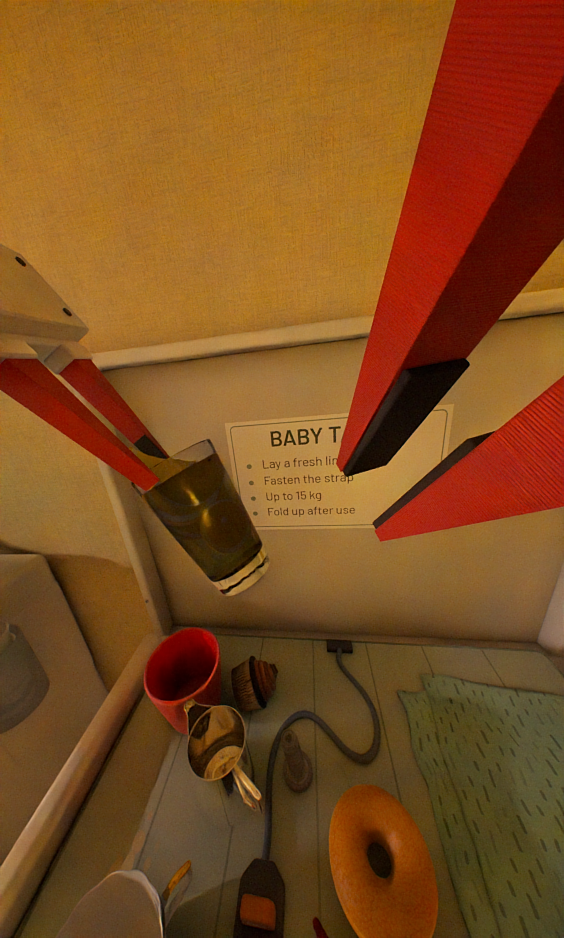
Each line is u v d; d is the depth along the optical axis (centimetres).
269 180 32.2
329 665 43.9
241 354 38.6
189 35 28.8
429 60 27.2
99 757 34.8
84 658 64.6
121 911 23.6
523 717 34.5
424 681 39.9
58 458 50.4
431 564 46.4
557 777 29.5
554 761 30.7
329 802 29.8
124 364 37.9
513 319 32.9
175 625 60.9
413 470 41.1
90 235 36.7
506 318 32.6
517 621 48.2
